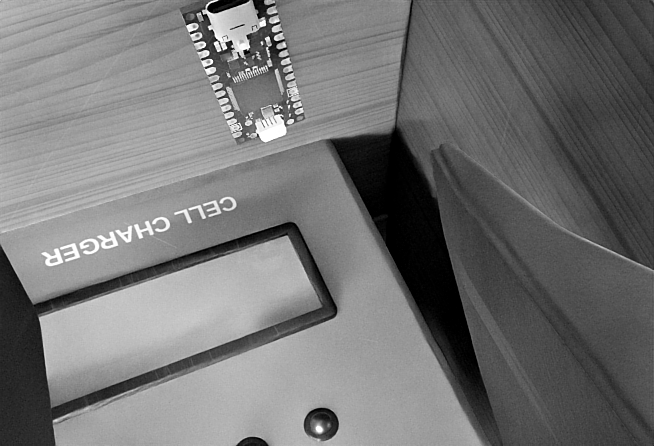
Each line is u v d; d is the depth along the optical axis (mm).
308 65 172
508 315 69
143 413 161
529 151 149
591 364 52
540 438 70
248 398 167
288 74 169
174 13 143
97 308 168
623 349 52
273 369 171
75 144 160
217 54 154
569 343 54
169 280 173
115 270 173
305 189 191
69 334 164
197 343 169
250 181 189
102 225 177
